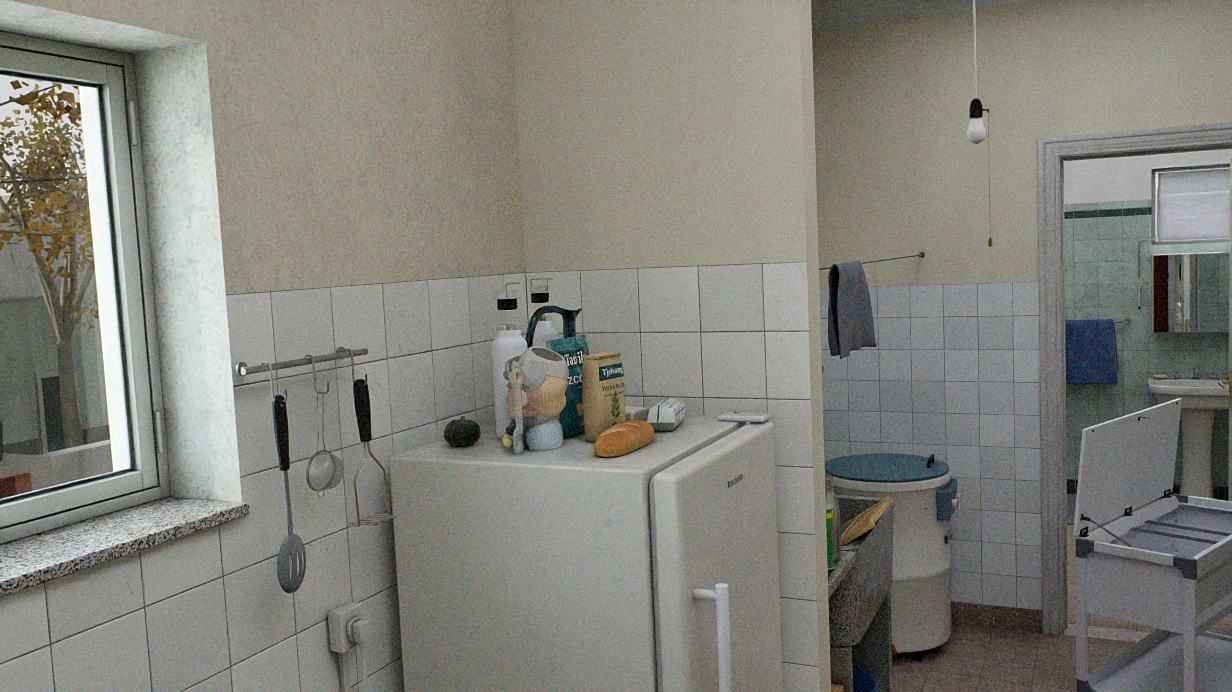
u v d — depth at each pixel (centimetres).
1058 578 463.7
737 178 225.2
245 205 169.3
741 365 229.1
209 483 171.1
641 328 238.7
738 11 221.5
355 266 194.0
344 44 191.5
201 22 161.2
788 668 231.3
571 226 244.0
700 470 179.0
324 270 186.3
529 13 243.2
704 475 180.8
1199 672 401.9
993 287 463.9
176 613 156.4
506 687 189.4
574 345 211.9
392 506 196.9
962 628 477.9
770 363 226.1
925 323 478.2
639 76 232.8
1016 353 462.4
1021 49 449.3
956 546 482.1
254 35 171.2
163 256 170.5
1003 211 458.9
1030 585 469.5
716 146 226.6
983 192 461.7
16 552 143.4
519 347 206.7
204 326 168.0
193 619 159.3
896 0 469.6
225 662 165.0
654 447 193.1
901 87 472.5
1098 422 702.4
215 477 170.3
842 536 322.5
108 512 164.1
